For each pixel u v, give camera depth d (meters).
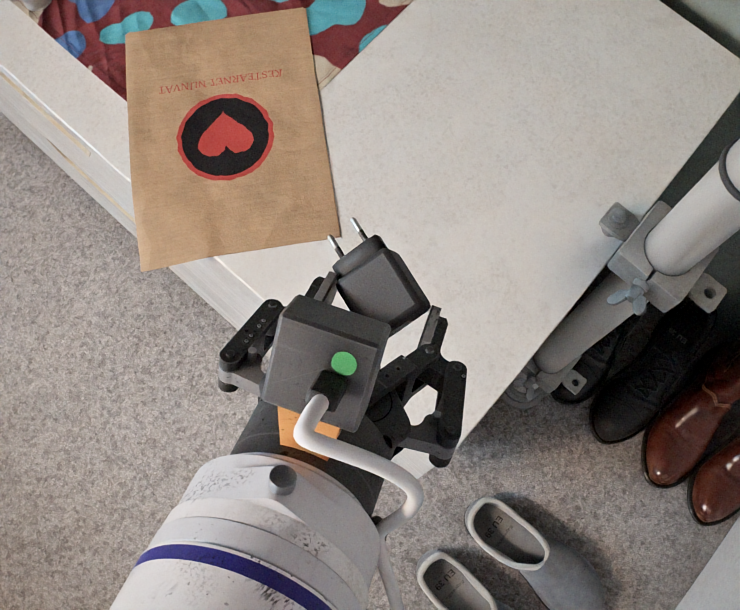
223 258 0.624
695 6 0.741
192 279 0.955
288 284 0.619
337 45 0.684
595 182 0.649
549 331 0.610
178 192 0.639
